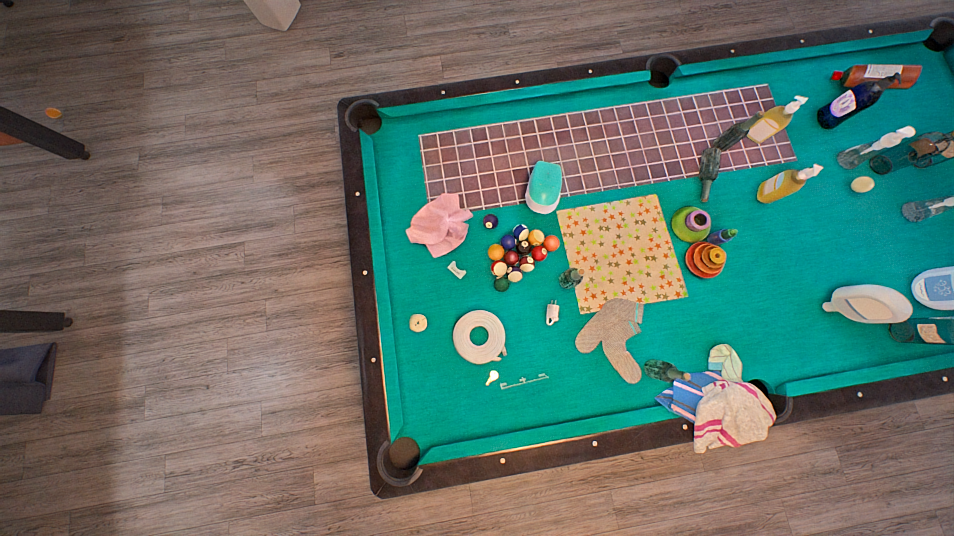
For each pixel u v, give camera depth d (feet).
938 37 4.667
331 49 7.408
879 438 5.841
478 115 4.340
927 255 3.985
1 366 5.719
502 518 5.569
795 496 5.653
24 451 5.746
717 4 7.694
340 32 7.499
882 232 4.041
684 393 3.560
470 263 3.944
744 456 5.774
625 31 7.534
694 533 5.536
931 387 3.558
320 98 7.158
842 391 3.546
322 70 7.298
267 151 6.902
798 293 3.887
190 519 5.548
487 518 5.568
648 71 4.330
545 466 3.408
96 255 6.446
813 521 5.578
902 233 4.039
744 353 3.748
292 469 5.706
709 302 3.862
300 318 6.219
